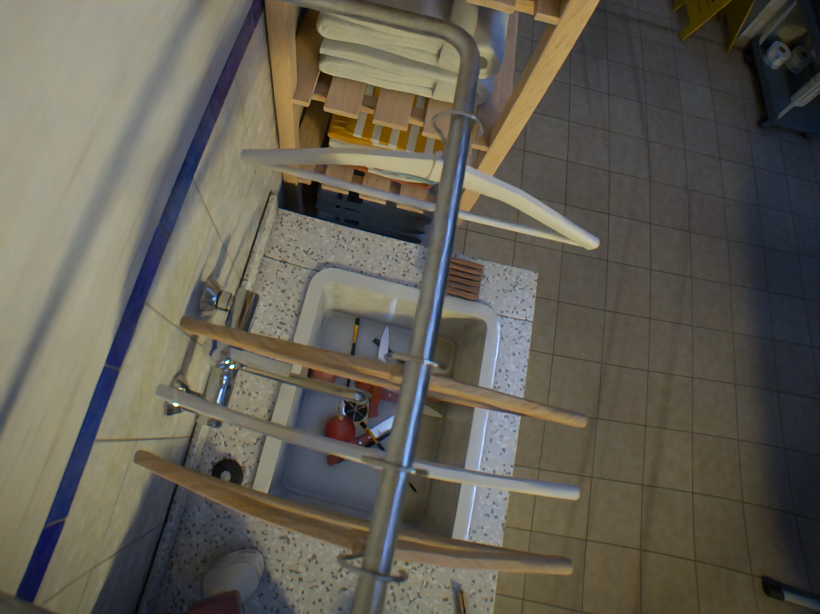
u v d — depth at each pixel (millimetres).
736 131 2459
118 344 508
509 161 2307
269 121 1001
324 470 1108
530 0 695
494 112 984
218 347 683
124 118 442
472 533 871
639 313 1971
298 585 810
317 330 1186
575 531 1549
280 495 992
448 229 409
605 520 1567
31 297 343
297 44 1035
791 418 1750
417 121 993
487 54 854
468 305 1106
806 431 1725
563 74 2571
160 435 699
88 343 442
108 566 571
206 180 700
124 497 588
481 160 985
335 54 950
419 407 340
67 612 478
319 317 1169
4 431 326
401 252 1167
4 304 312
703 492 1614
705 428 1731
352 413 1181
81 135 378
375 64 945
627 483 1632
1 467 328
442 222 412
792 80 2523
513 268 1160
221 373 730
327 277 1122
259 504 387
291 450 1126
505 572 1480
